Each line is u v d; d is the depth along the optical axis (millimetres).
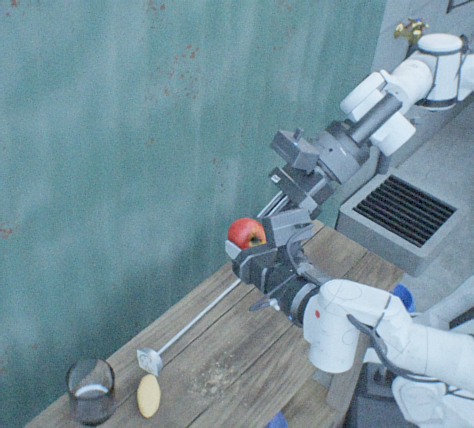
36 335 1457
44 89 1155
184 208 1674
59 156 1263
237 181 1834
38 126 1168
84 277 1489
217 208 1819
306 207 1188
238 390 1370
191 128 1526
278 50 1659
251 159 1806
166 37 1316
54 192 1292
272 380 1392
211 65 1482
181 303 1515
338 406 1936
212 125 1589
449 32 2751
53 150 1244
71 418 1302
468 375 953
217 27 1428
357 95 1202
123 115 1346
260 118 1746
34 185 1240
